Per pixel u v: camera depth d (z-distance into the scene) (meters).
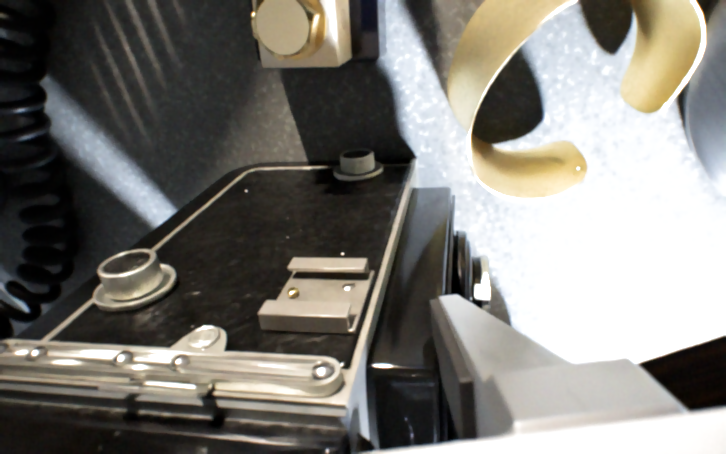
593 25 0.152
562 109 0.166
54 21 0.176
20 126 0.209
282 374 0.078
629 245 0.185
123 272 0.104
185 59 0.181
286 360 0.081
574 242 0.188
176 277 0.113
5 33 0.189
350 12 0.150
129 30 0.180
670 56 0.130
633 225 0.181
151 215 0.219
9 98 0.203
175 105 0.191
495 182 0.143
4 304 0.216
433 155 0.182
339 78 0.174
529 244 0.192
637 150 0.168
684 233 0.179
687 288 0.189
